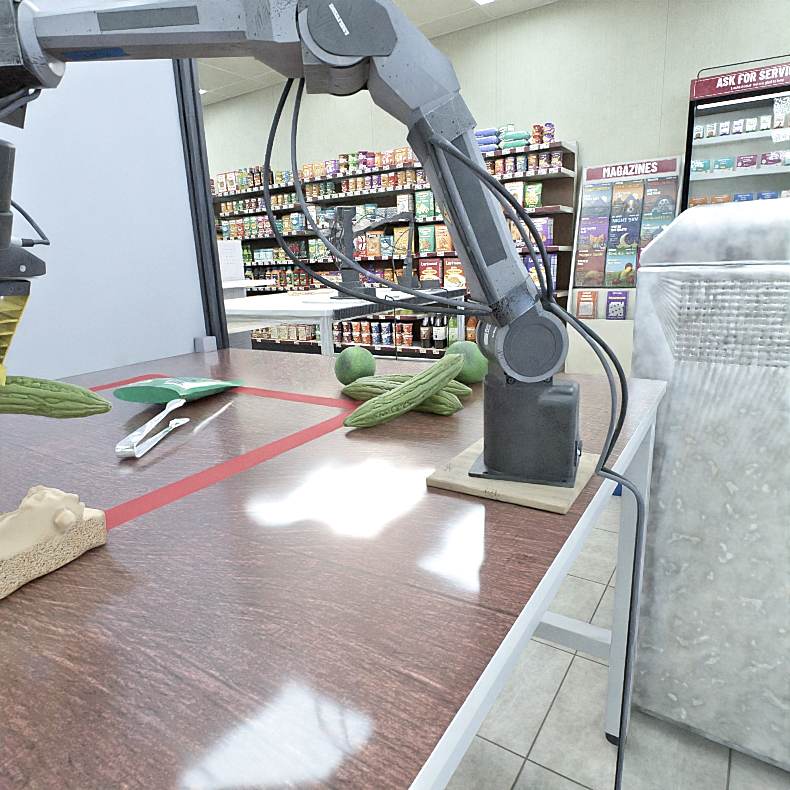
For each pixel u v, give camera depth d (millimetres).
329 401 829
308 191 5058
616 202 3856
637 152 3829
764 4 3265
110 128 1138
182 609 339
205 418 767
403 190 4593
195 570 383
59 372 1103
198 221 1326
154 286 1262
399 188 4495
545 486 476
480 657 288
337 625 319
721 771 955
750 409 832
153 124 1218
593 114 3927
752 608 894
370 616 325
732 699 947
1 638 318
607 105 3864
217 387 872
